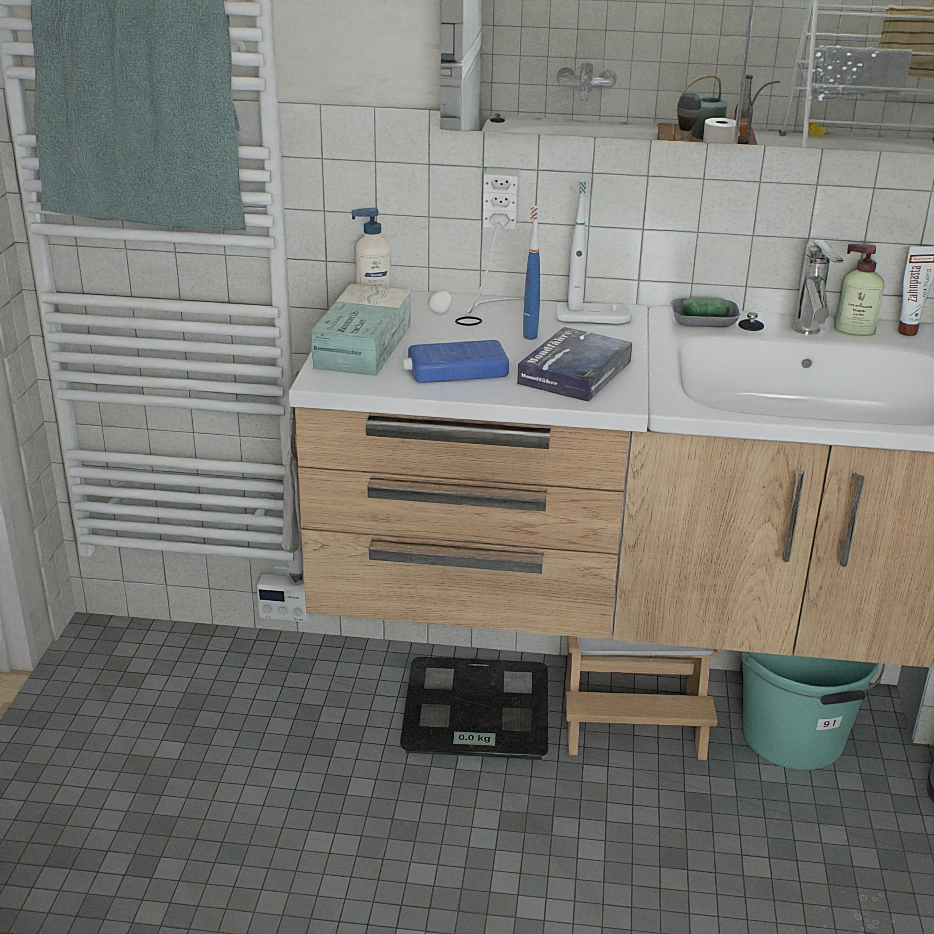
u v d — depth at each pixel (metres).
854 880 2.318
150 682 2.766
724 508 2.111
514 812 2.451
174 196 2.320
